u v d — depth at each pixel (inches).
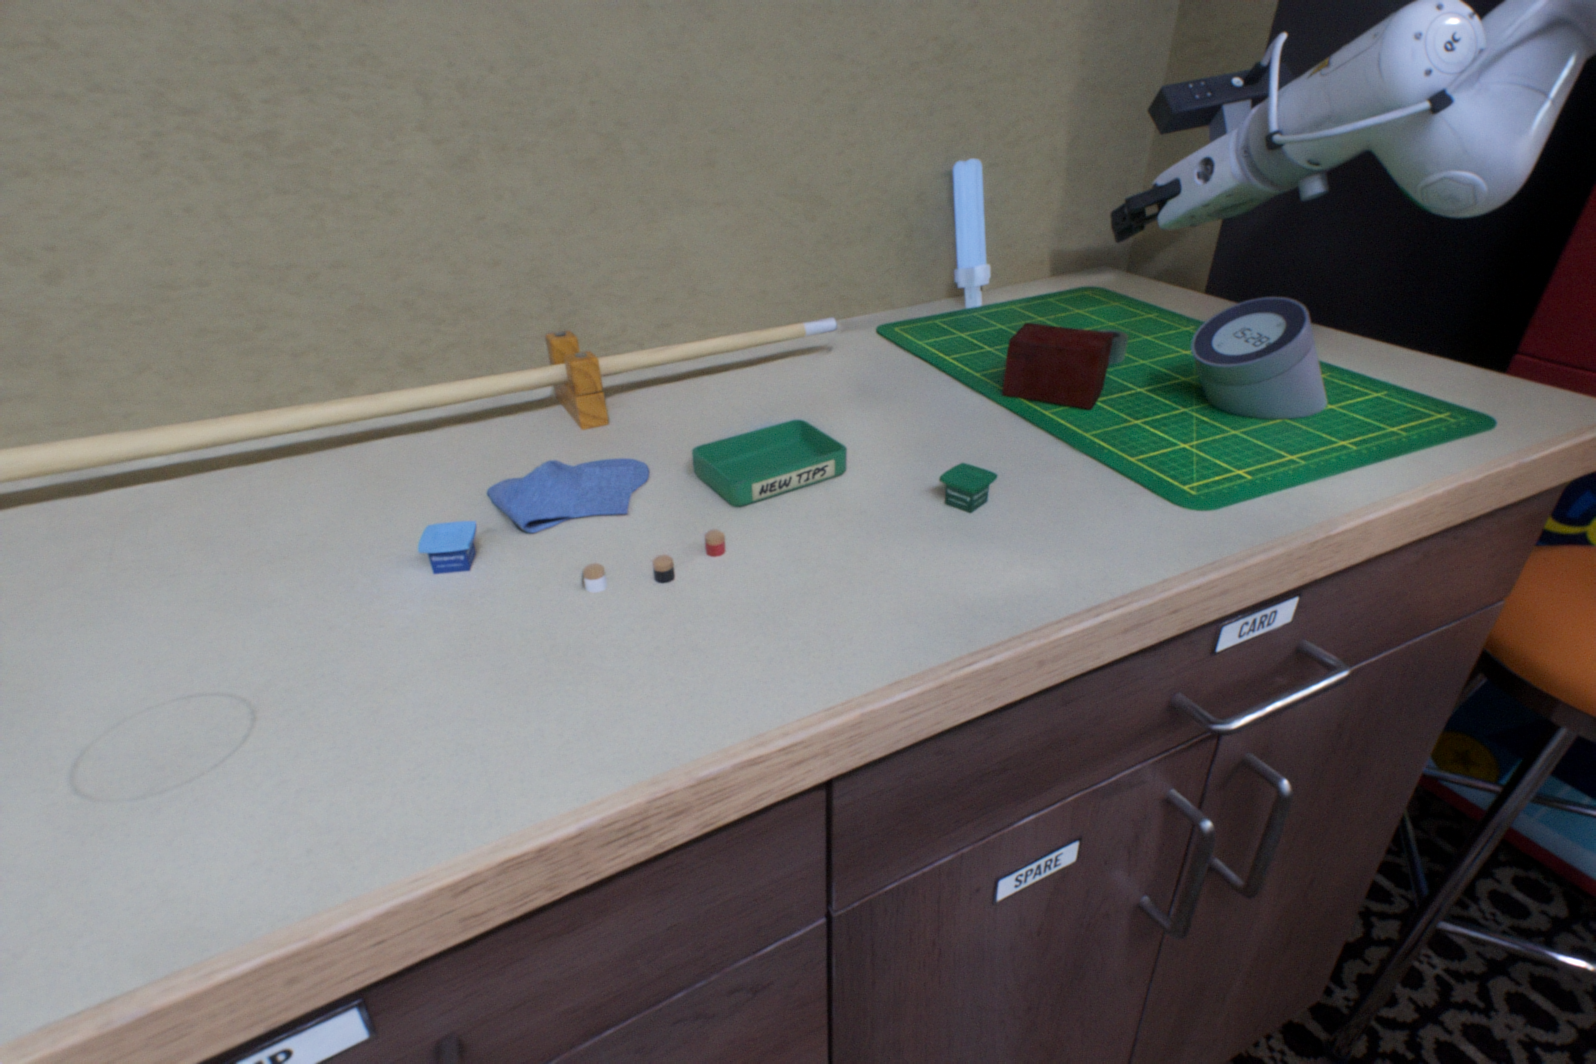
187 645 19.94
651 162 31.99
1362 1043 47.64
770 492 24.76
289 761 16.85
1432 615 30.53
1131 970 32.74
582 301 33.04
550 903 17.25
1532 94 25.16
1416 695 33.16
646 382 32.79
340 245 28.79
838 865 21.27
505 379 28.53
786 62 32.67
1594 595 38.81
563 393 30.14
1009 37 36.46
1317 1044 47.55
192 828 15.63
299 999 14.12
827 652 19.07
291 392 30.05
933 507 24.35
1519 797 39.16
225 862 15.00
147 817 15.88
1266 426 27.87
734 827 18.82
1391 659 30.72
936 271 39.92
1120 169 42.24
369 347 30.48
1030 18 36.53
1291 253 43.42
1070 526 23.32
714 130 32.52
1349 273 46.21
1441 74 24.63
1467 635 32.66
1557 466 26.82
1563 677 35.75
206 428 25.37
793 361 34.35
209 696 18.48
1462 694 46.04
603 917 18.15
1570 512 49.02
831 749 17.52
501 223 30.60
